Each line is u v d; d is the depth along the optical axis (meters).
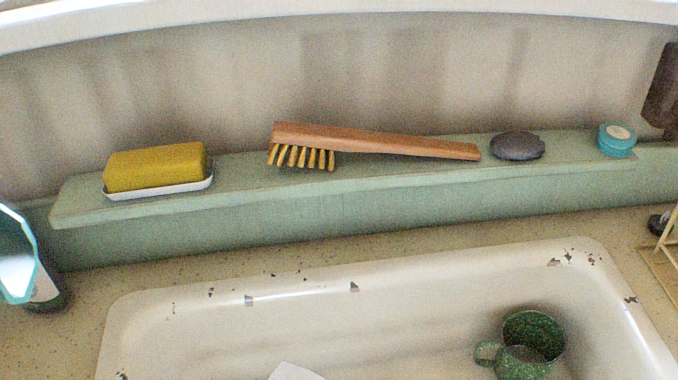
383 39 0.490
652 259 0.672
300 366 0.642
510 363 0.643
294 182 0.493
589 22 0.536
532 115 0.613
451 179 0.544
